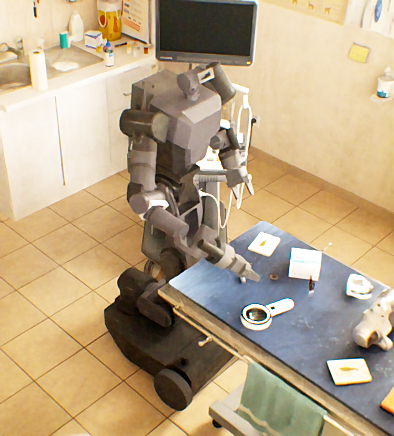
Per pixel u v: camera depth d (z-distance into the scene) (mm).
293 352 2259
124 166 4626
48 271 3713
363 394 2121
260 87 4533
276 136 4619
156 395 3029
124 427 2880
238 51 3423
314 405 2121
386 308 2239
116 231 4041
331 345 2292
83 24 4379
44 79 3660
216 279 2556
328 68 4076
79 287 3613
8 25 3964
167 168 2548
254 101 4627
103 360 3190
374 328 2248
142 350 3025
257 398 2297
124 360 3194
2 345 3248
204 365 2943
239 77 4631
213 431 2880
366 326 2248
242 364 3201
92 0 4349
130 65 4053
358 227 4168
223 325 2392
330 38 3976
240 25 3341
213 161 3262
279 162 4690
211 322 2439
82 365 3159
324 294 2507
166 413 2949
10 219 4103
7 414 2914
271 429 2319
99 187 4437
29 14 4039
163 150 2472
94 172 4426
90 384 3067
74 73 3892
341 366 2202
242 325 2356
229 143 2665
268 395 2247
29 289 3584
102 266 3765
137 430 2870
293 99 4373
